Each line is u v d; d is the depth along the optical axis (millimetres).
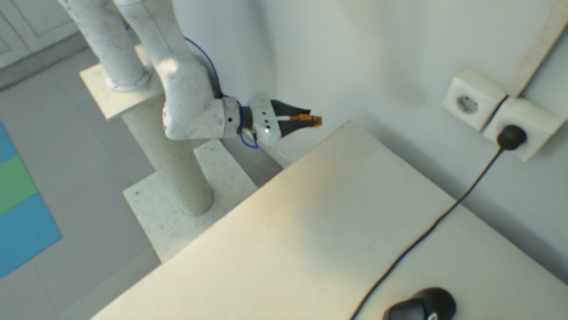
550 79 554
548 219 711
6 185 1754
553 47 524
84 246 1566
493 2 553
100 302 1431
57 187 1740
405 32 717
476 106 654
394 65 792
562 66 530
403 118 871
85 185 1738
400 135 918
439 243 747
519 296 682
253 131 707
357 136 908
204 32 1540
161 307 703
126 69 952
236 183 1690
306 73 1095
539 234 751
